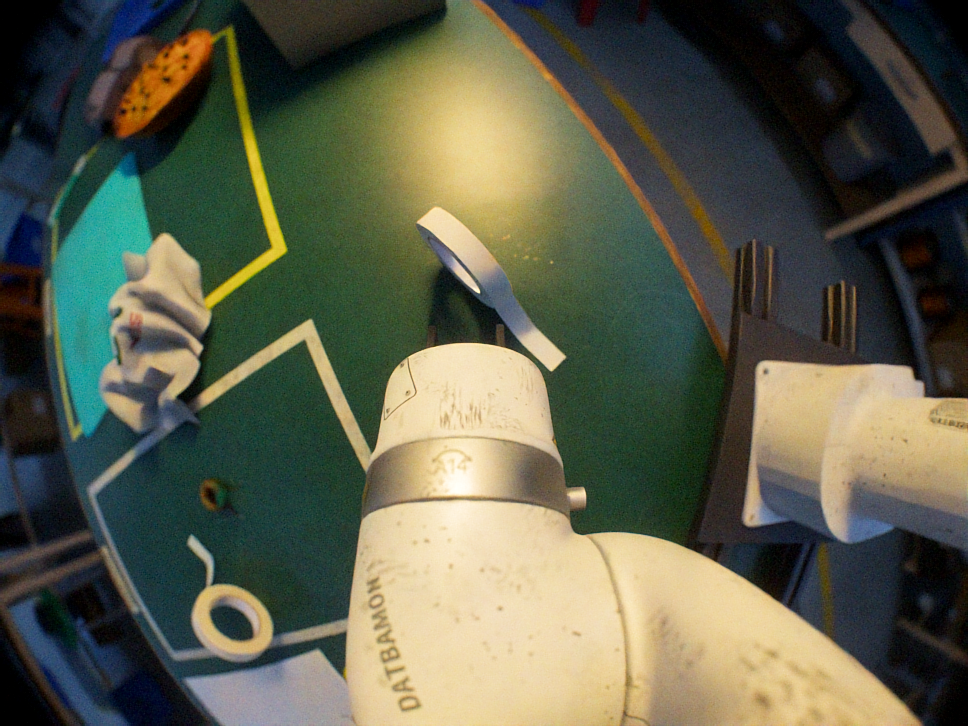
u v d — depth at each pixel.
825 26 0.735
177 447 0.273
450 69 0.282
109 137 0.295
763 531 0.225
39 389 1.062
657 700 0.058
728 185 1.031
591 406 0.268
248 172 0.282
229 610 0.265
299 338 0.273
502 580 0.083
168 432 0.273
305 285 0.275
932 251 0.708
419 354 0.155
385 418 0.142
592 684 0.065
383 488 0.106
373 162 0.279
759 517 0.221
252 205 0.280
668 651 0.061
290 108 0.284
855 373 0.157
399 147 0.279
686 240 1.026
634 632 0.072
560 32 1.067
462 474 0.101
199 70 0.243
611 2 1.075
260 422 0.272
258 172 0.281
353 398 0.271
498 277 0.210
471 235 0.196
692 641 0.055
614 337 0.269
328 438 0.270
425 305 0.273
